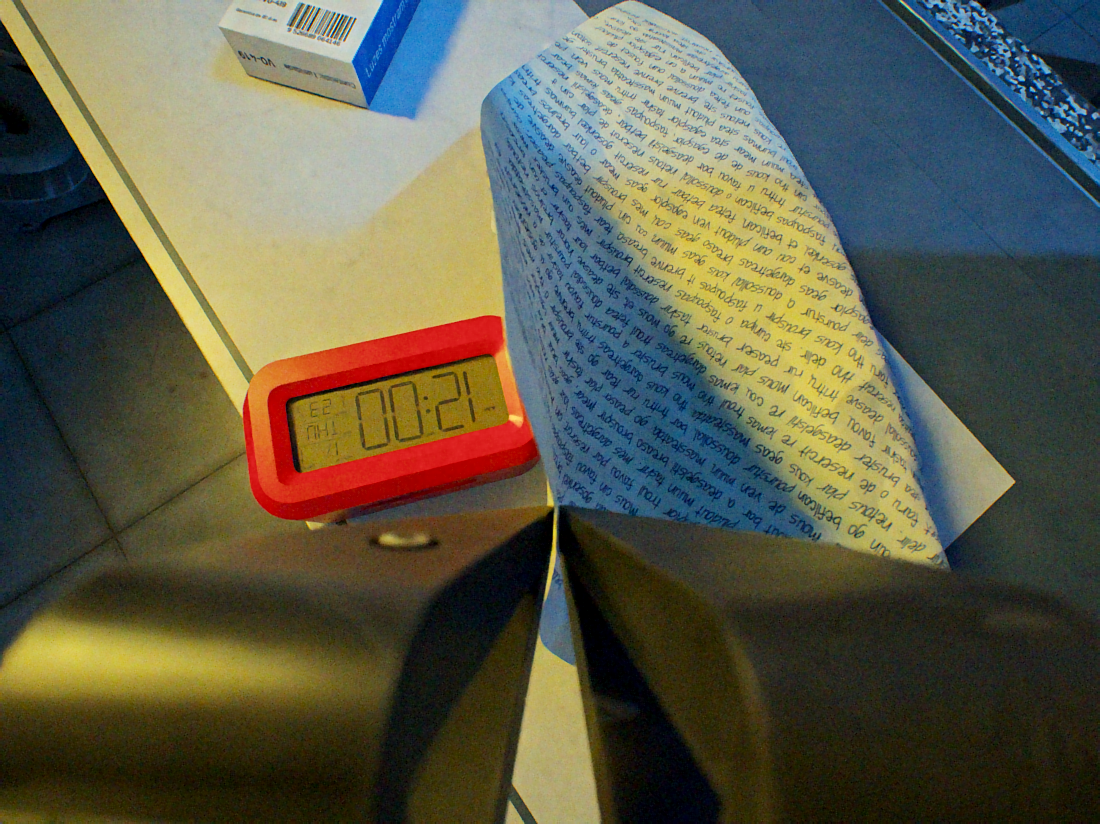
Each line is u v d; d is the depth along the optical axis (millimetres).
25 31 270
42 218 820
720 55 241
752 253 194
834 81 292
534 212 169
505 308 59
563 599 169
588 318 192
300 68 252
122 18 274
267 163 256
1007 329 257
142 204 248
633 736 52
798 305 185
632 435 192
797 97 287
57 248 832
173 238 243
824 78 292
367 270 244
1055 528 232
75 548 719
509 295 67
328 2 247
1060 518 233
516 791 194
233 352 232
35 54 267
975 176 280
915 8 317
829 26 302
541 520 73
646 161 208
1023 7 1093
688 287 199
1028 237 272
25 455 748
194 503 744
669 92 217
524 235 156
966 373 249
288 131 262
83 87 262
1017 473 238
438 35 283
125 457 755
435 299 242
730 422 186
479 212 256
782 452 178
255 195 251
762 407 183
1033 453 241
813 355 179
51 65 266
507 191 146
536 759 196
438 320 240
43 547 717
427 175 259
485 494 221
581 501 179
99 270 827
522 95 187
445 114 269
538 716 200
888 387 175
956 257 266
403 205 254
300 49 240
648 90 216
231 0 281
